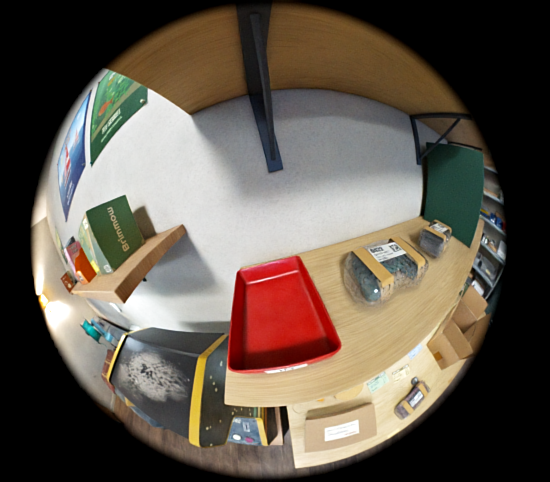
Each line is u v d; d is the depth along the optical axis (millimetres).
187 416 50
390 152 185
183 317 393
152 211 217
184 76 52
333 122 167
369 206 246
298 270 231
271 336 141
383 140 174
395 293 130
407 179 212
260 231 258
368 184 223
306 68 77
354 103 141
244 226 251
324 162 204
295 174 214
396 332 87
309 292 182
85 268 111
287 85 124
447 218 142
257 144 187
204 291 326
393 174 210
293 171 211
